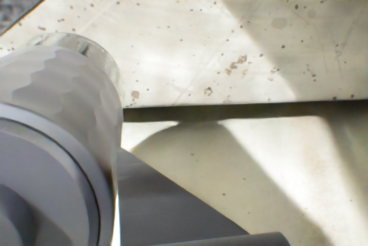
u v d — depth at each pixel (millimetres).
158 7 290
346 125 340
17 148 115
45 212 118
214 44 302
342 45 300
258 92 321
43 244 120
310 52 303
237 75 314
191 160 327
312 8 287
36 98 128
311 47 301
